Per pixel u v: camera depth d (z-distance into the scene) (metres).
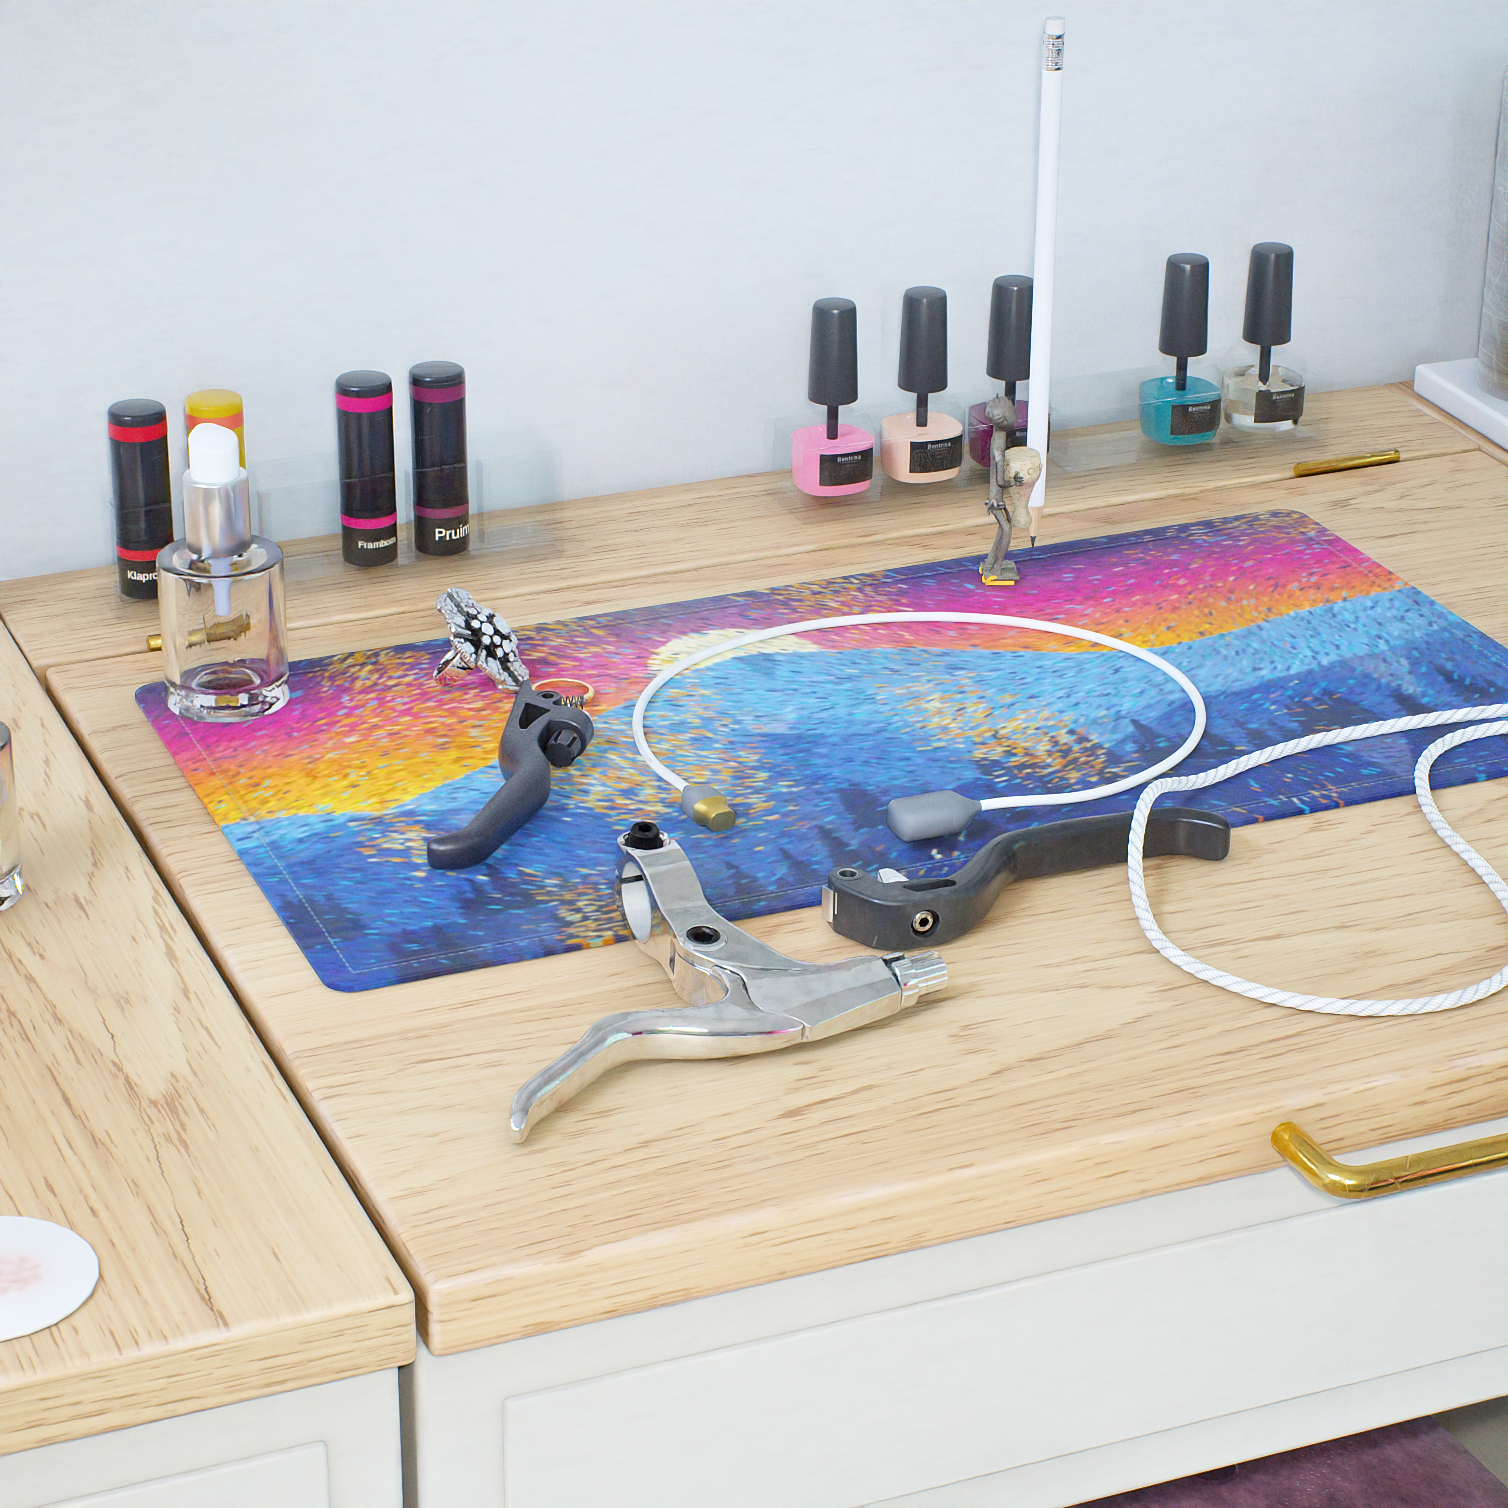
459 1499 0.967
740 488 1.411
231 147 1.310
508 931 1.085
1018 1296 1.010
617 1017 1.013
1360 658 1.266
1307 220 1.493
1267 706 1.230
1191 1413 1.052
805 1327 0.989
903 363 1.388
